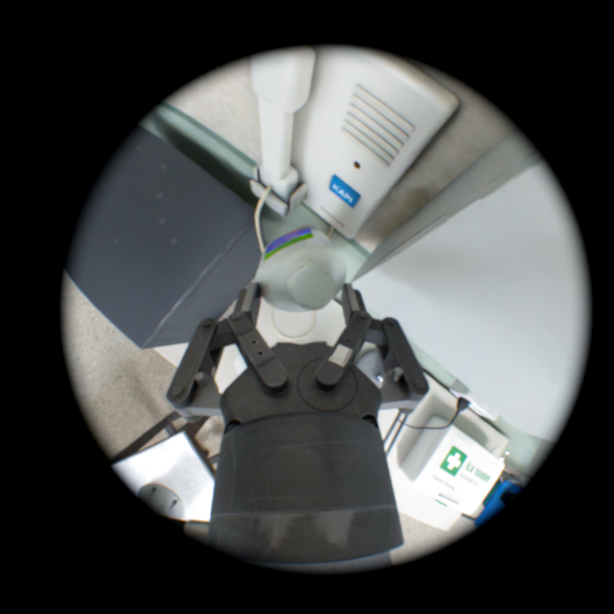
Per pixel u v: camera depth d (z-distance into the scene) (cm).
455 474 63.4
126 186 35.0
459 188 14.1
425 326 26.0
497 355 20.4
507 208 9.1
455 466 63.6
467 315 18.5
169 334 40.0
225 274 45.3
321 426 7.9
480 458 65.5
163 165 36.5
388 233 29.6
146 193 35.6
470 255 13.0
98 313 126.7
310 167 24.5
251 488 6.5
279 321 67.5
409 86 11.8
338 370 11.7
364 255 38.4
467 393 55.6
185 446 60.6
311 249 17.1
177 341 45.9
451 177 17.7
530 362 17.5
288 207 29.8
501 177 8.9
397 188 22.4
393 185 20.3
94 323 125.6
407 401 12.3
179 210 36.5
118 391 125.4
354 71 12.8
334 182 23.6
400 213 25.2
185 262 36.1
